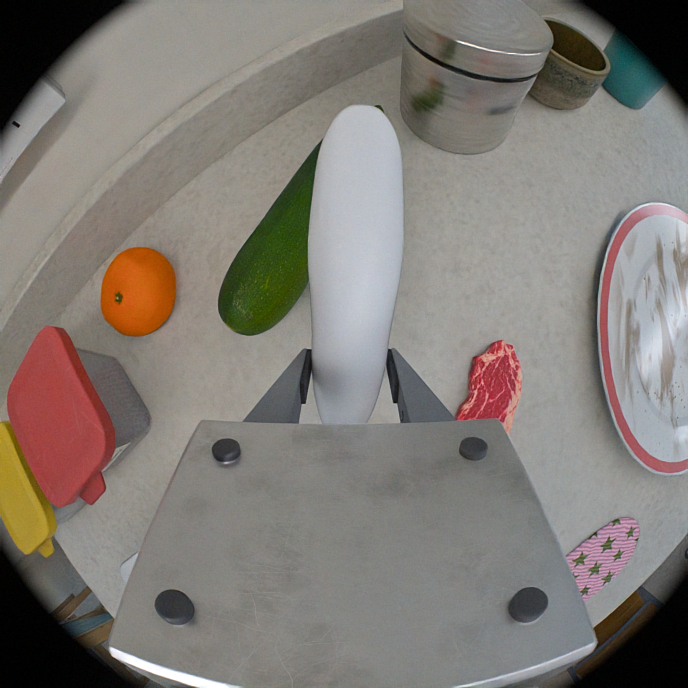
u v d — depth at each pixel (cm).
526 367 25.7
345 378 14.8
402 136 27.6
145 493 26.9
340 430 8.1
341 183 14.9
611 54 21.7
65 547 27.1
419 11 15.1
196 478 6.5
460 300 26.4
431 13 15.1
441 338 26.3
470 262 26.5
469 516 5.7
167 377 27.4
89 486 19.1
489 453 7.2
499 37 14.7
